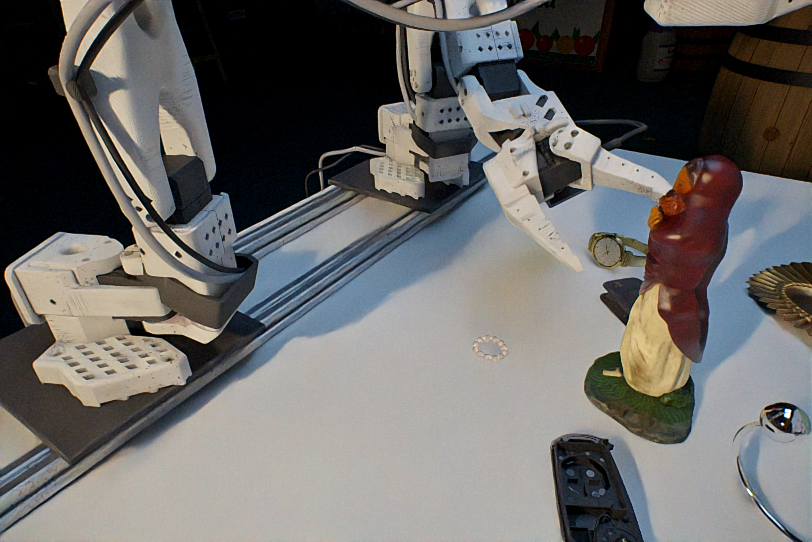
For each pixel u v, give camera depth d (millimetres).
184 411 349
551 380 368
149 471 311
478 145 760
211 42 4577
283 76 4841
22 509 287
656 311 308
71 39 196
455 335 409
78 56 232
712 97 2227
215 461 316
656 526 280
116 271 325
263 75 4876
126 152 252
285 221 526
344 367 381
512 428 334
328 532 279
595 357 387
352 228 556
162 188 266
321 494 297
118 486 304
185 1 4401
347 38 6133
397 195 560
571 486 298
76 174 2963
